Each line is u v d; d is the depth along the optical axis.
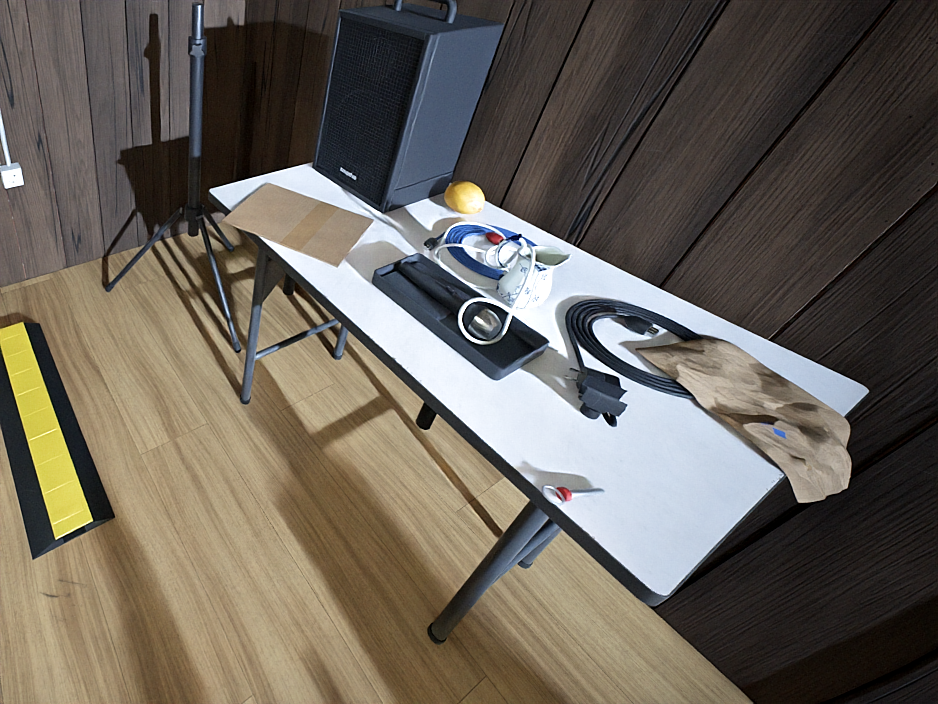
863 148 0.731
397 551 1.231
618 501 0.609
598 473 0.637
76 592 1.148
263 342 1.806
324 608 1.130
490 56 1.041
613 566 0.561
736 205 0.850
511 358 0.788
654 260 0.965
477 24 0.998
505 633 1.102
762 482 0.637
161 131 2.025
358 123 1.146
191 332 1.843
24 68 1.642
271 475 1.390
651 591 0.534
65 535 1.244
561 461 0.649
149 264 2.174
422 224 1.115
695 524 0.591
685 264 0.926
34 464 1.364
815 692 0.947
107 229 2.144
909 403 0.760
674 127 0.891
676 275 0.942
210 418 1.541
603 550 0.565
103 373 1.679
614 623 1.127
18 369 1.634
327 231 1.078
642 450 0.666
